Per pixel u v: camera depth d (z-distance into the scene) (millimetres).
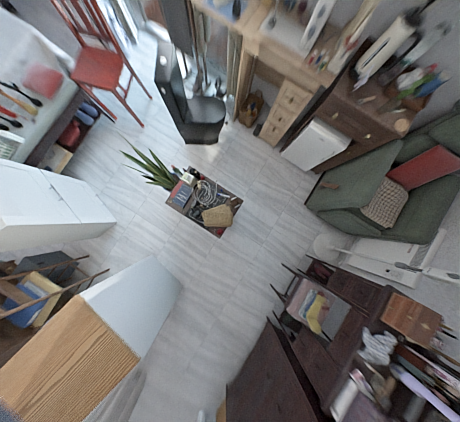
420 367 612
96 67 1071
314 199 1326
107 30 943
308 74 780
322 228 1494
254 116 1490
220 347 1423
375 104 785
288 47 772
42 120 1048
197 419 1358
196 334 1425
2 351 837
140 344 730
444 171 858
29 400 647
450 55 684
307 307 940
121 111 1520
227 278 1455
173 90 852
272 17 757
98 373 658
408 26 577
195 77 1550
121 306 803
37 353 657
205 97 1113
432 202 909
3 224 703
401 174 966
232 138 1525
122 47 1449
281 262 1471
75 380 654
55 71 995
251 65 1107
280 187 1508
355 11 725
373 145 920
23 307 803
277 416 845
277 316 1445
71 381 654
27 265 1169
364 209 975
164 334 1420
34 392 649
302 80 838
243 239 1476
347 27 682
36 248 1440
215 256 1464
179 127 1189
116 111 1519
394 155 889
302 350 953
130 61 1547
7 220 717
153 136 1512
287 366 966
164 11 981
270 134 1355
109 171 1488
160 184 1023
